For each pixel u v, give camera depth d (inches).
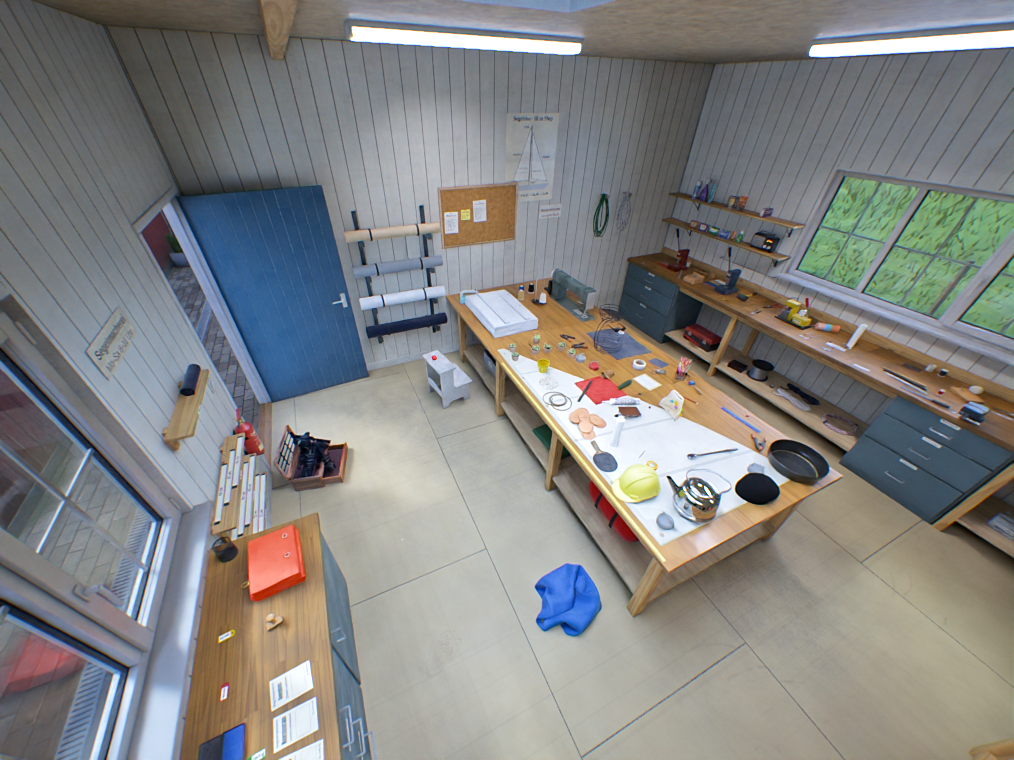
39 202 54.84
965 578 107.44
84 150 70.35
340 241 144.42
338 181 133.22
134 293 74.19
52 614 42.04
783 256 158.53
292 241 131.89
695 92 170.80
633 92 159.05
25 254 49.58
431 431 149.88
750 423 110.58
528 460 139.00
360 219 143.00
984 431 103.94
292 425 151.18
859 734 80.65
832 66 132.28
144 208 89.02
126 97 96.25
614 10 64.61
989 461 105.03
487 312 152.20
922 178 119.60
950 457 111.98
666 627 96.17
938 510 117.41
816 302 154.43
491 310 153.81
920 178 119.98
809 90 139.61
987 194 110.03
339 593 86.89
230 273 128.28
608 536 107.76
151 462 64.88
